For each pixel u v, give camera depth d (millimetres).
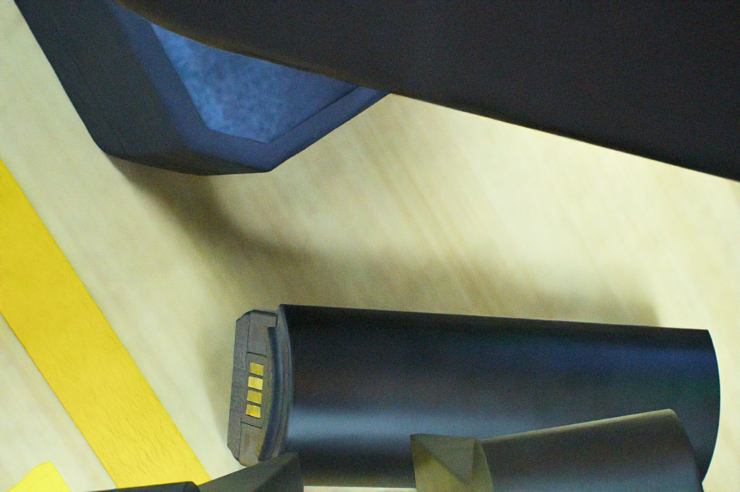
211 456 316
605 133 62
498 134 333
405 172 327
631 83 61
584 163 340
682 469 199
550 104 62
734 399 354
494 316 314
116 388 309
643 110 61
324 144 321
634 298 345
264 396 302
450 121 329
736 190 352
